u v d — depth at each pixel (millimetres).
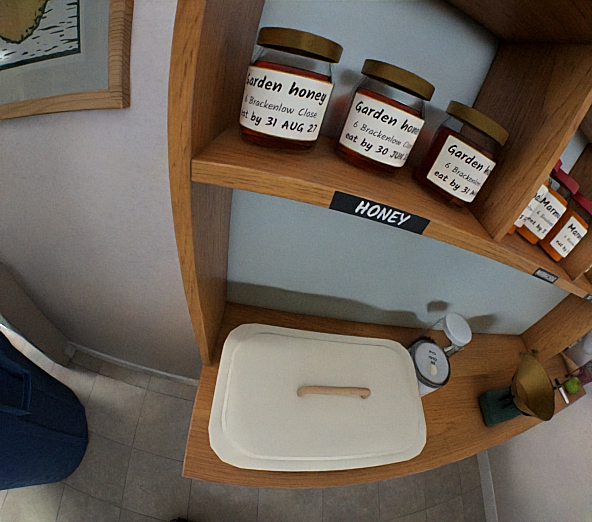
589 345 462
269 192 161
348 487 907
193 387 1118
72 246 426
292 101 146
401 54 190
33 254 447
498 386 521
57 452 475
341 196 161
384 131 168
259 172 150
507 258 197
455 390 493
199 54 96
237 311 522
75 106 200
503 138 147
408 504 843
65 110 199
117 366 1045
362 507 828
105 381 962
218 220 282
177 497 699
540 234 227
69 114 220
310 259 432
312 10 162
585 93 74
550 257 262
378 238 392
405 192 195
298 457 239
